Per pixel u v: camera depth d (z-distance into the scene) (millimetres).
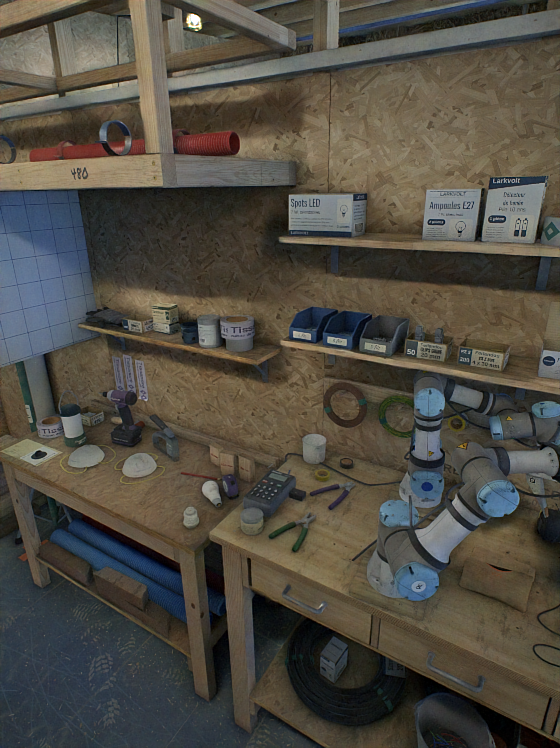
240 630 1481
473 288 1332
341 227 1316
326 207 1319
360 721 1465
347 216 1298
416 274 1404
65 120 1970
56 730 1675
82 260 2115
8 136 2200
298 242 1355
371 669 1658
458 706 1405
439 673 1052
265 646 1967
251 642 1525
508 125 1166
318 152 1443
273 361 1796
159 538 1534
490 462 959
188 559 1524
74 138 1976
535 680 946
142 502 1682
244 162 1271
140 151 1476
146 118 1008
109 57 3325
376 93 1303
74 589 2265
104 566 2052
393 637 1145
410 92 1257
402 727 1480
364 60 1266
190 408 2136
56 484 1798
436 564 949
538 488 1243
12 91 2019
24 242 1879
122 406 2000
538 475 1225
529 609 1103
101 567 2055
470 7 4302
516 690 1005
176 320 1930
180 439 2098
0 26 1152
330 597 1217
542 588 1159
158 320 1922
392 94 1282
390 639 1152
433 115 1246
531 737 1396
